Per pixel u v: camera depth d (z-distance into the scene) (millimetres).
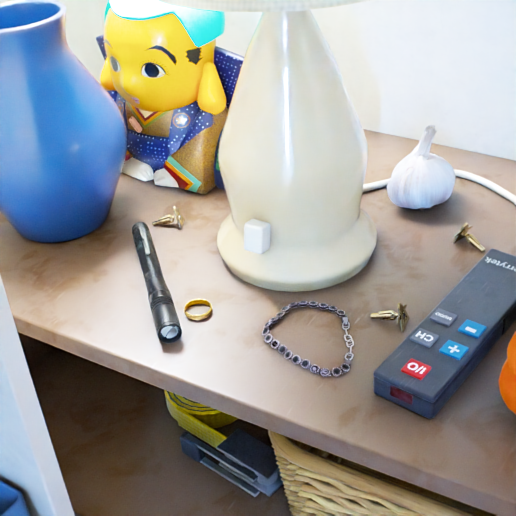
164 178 797
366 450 525
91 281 685
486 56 759
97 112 679
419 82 809
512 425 530
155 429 879
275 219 629
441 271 664
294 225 630
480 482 496
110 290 673
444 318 584
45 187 669
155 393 922
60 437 878
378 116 855
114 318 644
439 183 708
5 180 666
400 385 539
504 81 763
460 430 530
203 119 752
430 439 526
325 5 481
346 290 653
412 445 523
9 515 616
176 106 755
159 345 616
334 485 655
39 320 649
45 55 647
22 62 642
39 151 655
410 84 815
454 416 540
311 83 586
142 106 762
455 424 535
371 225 689
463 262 671
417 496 615
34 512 656
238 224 664
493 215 722
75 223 715
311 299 647
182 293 664
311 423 544
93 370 958
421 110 825
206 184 772
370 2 789
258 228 627
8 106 651
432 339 567
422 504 610
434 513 606
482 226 710
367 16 798
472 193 753
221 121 764
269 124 595
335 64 603
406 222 722
